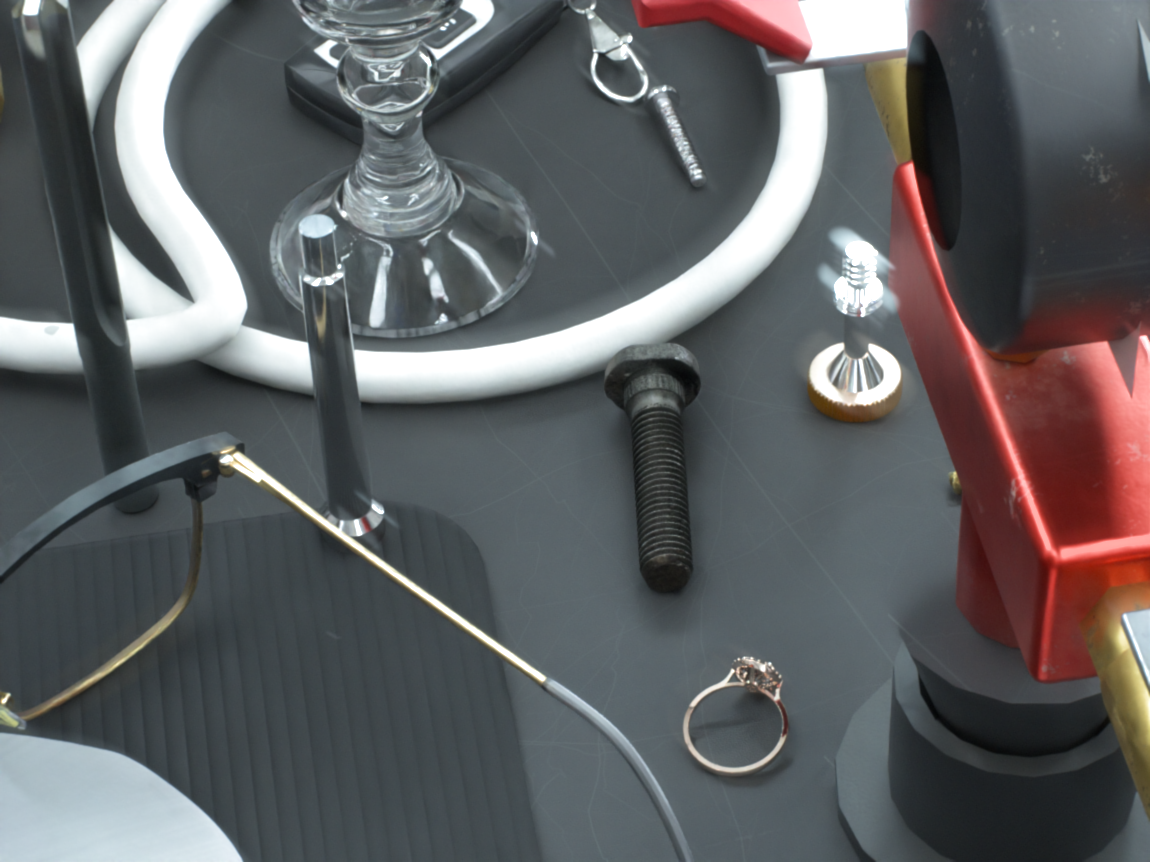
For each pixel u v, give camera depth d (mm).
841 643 577
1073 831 527
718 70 696
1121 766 523
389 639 579
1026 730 511
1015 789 517
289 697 570
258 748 561
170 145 685
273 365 624
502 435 618
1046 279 423
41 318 647
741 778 555
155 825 277
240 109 693
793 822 548
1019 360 469
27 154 685
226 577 591
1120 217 419
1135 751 432
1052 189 416
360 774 556
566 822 550
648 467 596
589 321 628
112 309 575
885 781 548
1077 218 418
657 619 583
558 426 619
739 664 562
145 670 575
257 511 606
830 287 645
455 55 684
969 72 424
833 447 612
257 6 719
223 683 573
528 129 684
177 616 579
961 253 439
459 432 619
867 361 614
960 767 518
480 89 694
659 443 598
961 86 427
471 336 639
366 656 576
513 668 576
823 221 659
